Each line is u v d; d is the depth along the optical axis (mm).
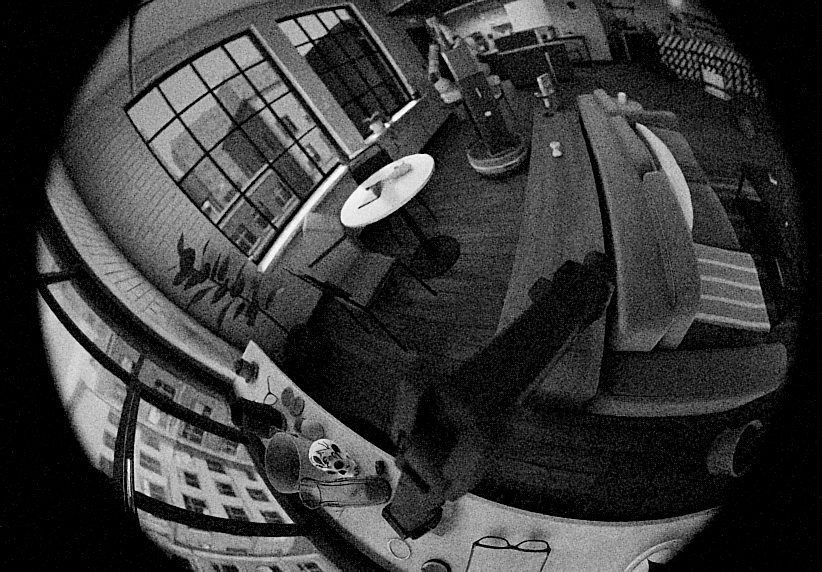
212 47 991
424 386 153
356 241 1868
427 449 158
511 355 171
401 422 171
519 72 3640
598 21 2574
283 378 780
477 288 1625
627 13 2091
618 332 467
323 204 2311
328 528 320
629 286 429
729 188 719
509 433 112
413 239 2320
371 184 1695
